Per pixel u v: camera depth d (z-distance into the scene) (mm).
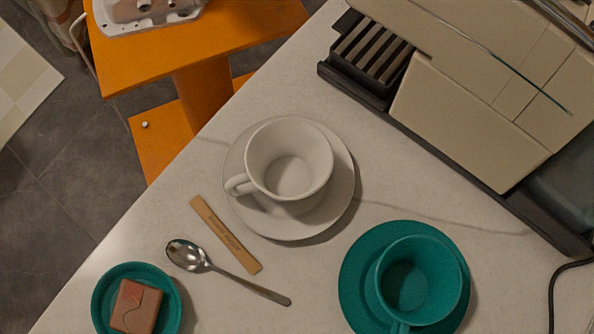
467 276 444
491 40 321
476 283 457
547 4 262
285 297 449
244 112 523
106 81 666
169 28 702
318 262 464
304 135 462
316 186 429
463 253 469
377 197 490
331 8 580
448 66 379
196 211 477
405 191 493
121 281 434
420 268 450
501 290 454
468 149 451
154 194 486
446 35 351
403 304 439
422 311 419
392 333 415
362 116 524
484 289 455
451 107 419
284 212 477
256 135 444
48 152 1448
